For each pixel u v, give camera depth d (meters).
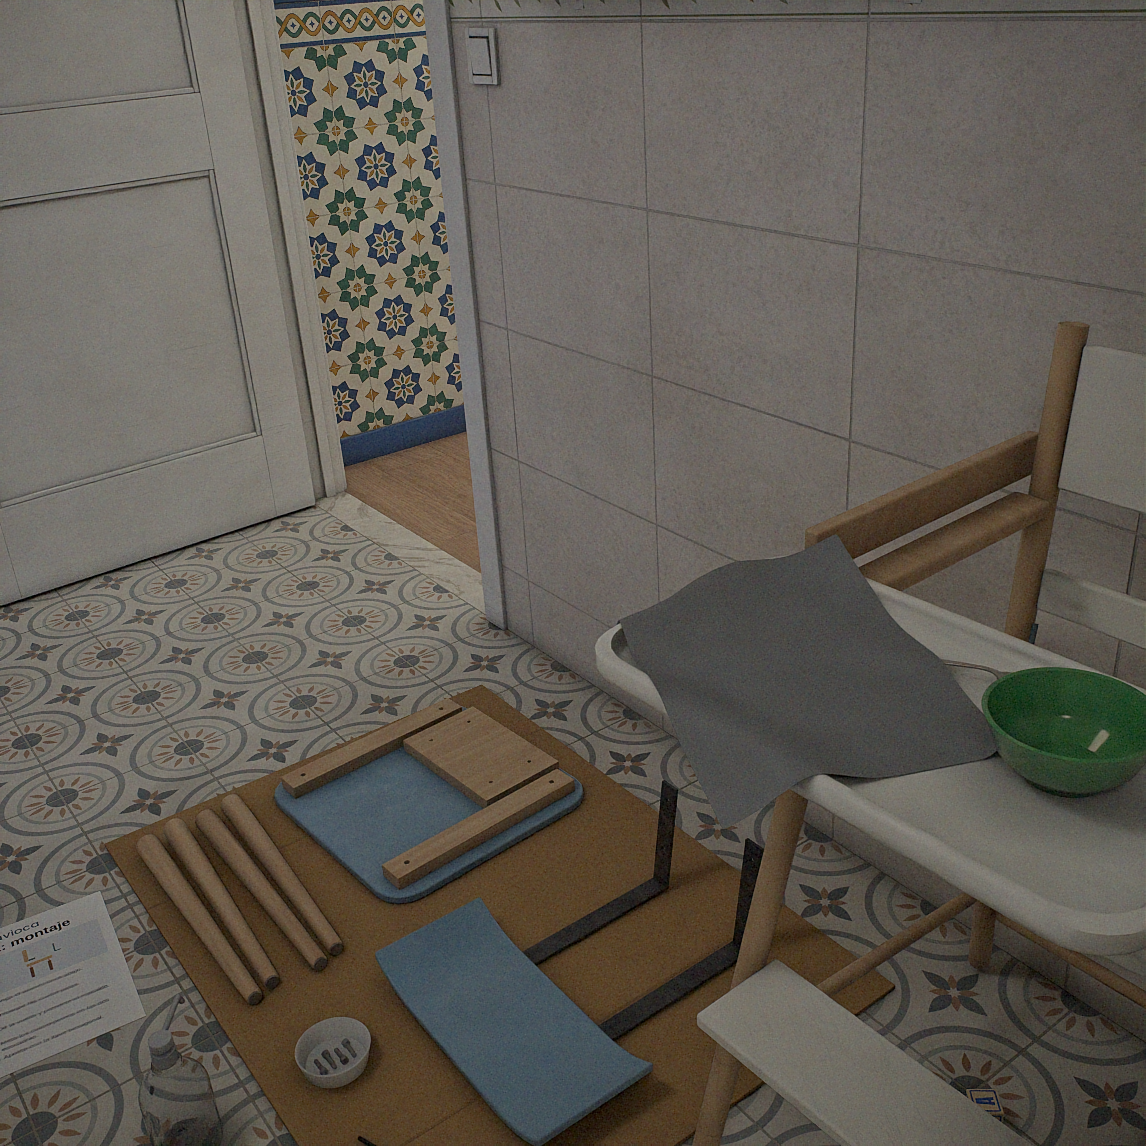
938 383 1.447
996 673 0.854
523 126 1.952
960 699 0.848
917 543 1.103
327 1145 1.429
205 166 2.728
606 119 1.784
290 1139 1.448
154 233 2.714
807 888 1.784
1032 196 1.275
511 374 2.215
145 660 2.505
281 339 2.973
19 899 1.863
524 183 1.998
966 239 1.355
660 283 1.800
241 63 2.706
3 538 2.706
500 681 2.351
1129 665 1.355
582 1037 1.526
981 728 0.816
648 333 1.859
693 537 1.925
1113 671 1.374
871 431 1.556
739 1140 1.412
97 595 2.788
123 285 2.708
